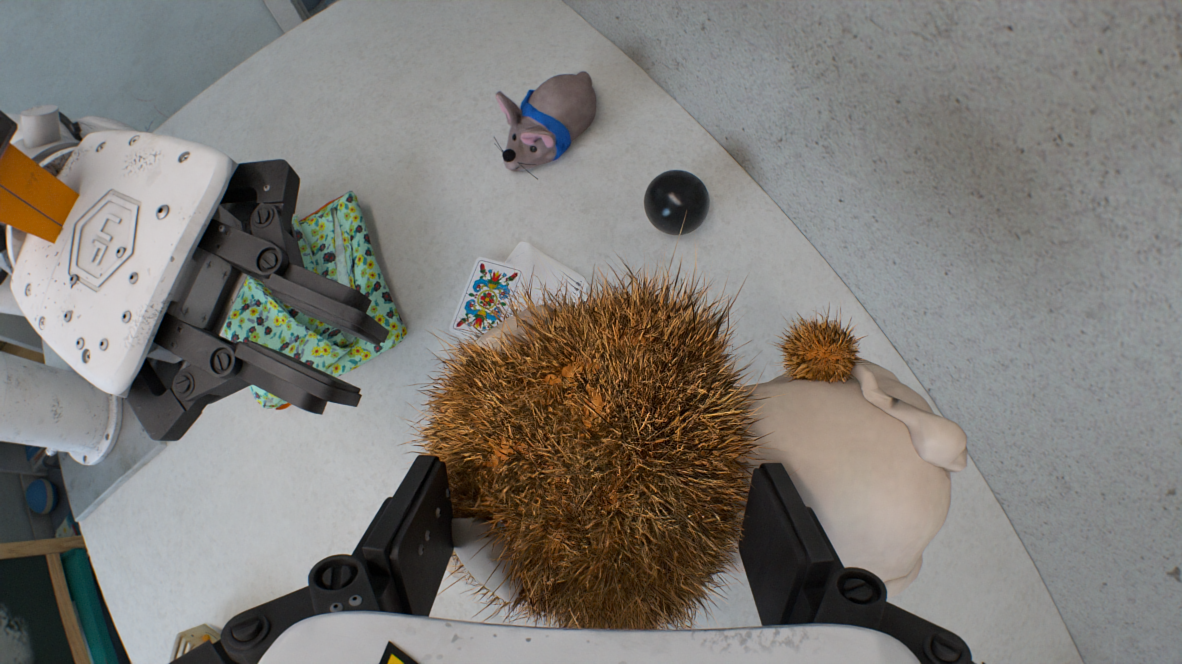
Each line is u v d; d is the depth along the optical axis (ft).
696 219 1.479
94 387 1.436
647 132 1.746
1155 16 0.357
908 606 1.260
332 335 1.444
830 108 1.156
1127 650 0.877
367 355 1.501
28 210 0.391
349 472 1.464
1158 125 0.447
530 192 1.697
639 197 1.672
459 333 1.539
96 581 4.006
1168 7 0.328
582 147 1.739
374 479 1.456
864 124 1.087
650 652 0.192
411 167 1.756
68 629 2.463
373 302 1.512
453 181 1.727
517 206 1.684
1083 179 0.638
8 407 1.018
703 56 1.469
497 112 1.805
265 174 0.559
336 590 0.272
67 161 0.471
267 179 0.558
